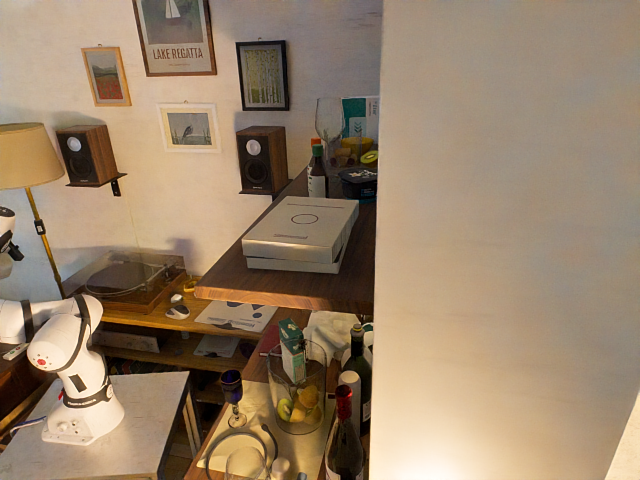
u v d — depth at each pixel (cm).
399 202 25.0
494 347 27.7
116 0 171.8
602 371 26.7
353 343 98.0
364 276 66.2
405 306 27.9
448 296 26.9
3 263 162.1
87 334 115.2
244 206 198.9
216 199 200.7
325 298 61.1
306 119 175.0
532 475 31.6
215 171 194.5
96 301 123.4
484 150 22.7
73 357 109.1
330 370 130.2
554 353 26.9
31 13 182.2
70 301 118.1
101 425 123.8
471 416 30.5
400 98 22.5
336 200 82.9
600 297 24.7
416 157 23.6
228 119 182.6
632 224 22.6
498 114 21.8
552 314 25.8
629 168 21.5
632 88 20.0
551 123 21.4
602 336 25.7
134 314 189.9
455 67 21.3
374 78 162.5
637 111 20.4
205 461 103.0
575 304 25.2
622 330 25.2
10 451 120.5
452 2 20.2
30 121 205.4
